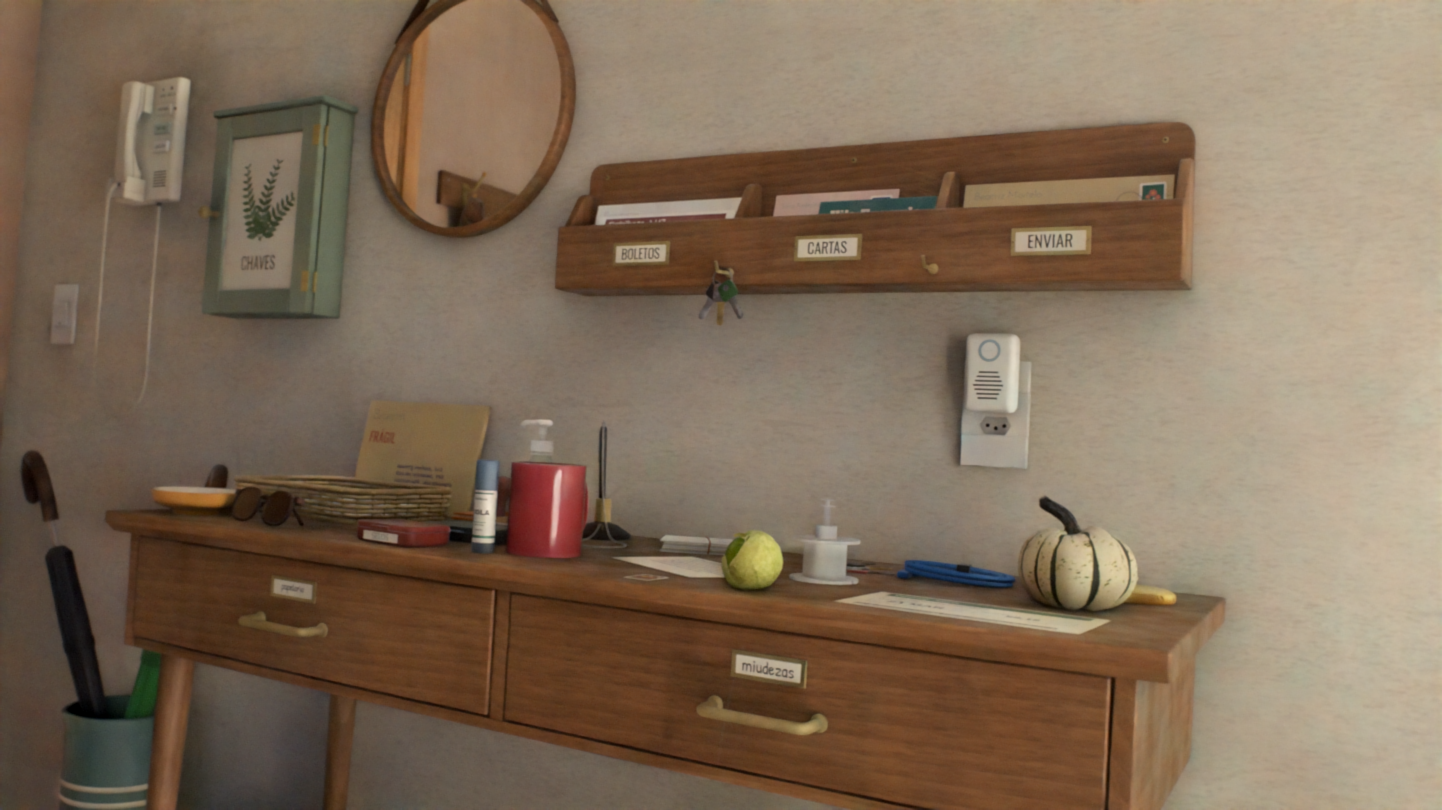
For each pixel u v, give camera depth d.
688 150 1.559
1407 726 1.109
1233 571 1.198
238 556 1.355
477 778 1.660
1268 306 1.199
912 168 1.390
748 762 1.016
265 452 1.922
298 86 1.946
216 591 1.370
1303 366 1.179
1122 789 0.865
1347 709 1.136
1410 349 1.132
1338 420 1.159
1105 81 1.297
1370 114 1.163
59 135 2.286
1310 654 1.156
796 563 1.316
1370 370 1.148
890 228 1.328
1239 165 1.222
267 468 1.917
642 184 1.577
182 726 1.451
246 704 1.905
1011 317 1.331
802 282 1.378
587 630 1.108
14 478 2.280
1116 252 1.203
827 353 1.440
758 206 1.477
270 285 1.848
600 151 1.630
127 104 2.081
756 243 1.411
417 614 1.214
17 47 2.313
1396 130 1.150
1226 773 1.186
